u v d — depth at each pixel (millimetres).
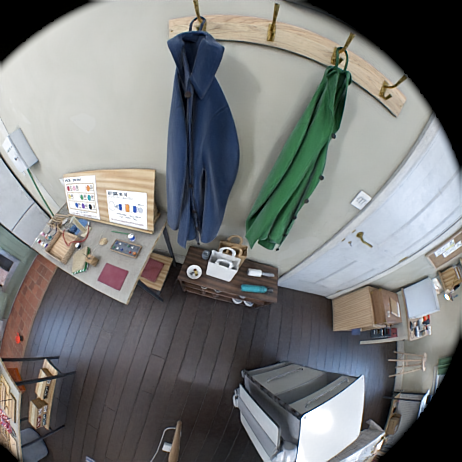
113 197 679
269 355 1022
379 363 637
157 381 901
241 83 222
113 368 915
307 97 184
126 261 666
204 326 1183
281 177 351
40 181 820
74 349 939
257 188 554
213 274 957
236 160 418
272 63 136
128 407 723
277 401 393
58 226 784
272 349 1050
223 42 111
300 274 1050
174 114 272
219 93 229
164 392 849
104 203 715
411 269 362
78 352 932
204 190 553
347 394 213
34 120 275
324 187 413
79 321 1104
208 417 724
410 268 366
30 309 1043
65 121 349
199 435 610
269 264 1060
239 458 413
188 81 172
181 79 196
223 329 1169
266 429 278
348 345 933
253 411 436
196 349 1074
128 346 1047
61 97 224
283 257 923
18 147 349
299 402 318
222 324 1193
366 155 213
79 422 486
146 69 203
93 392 739
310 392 416
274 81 184
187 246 1183
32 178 740
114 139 471
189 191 489
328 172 355
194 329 1167
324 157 254
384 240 416
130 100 309
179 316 1225
